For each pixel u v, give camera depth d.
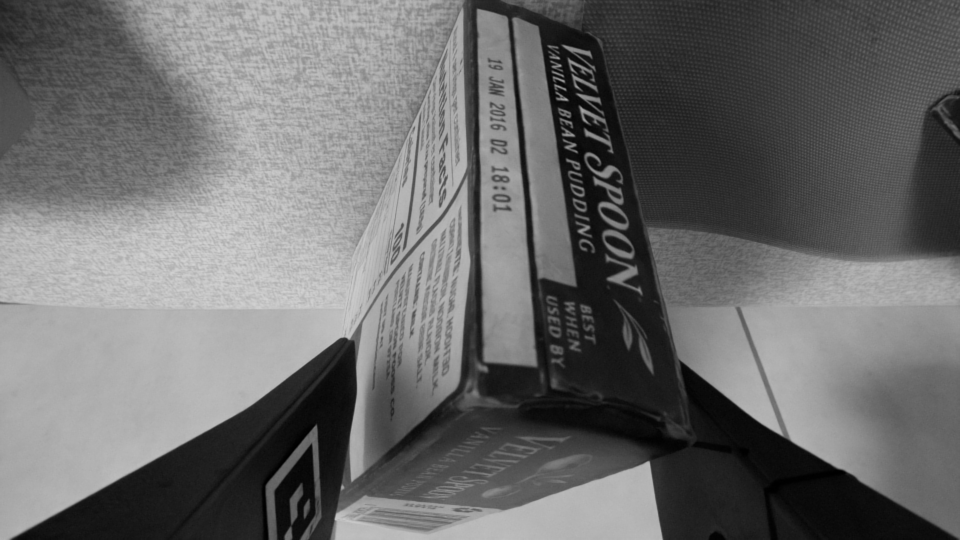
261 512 0.063
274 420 0.068
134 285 0.199
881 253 0.195
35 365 0.298
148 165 0.148
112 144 0.141
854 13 0.116
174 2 0.109
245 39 0.117
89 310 0.320
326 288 0.206
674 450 0.070
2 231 0.170
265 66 0.123
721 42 0.120
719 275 0.207
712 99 0.134
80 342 0.308
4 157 0.144
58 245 0.177
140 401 0.290
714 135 0.144
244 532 0.059
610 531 0.264
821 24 0.118
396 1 0.111
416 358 0.079
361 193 0.160
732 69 0.127
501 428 0.064
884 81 0.130
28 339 0.307
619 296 0.074
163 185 0.155
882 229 0.183
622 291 0.075
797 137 0.146
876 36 0.120
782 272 0.206
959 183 0.164
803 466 0.058
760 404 0.306
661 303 0.079
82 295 0.204
